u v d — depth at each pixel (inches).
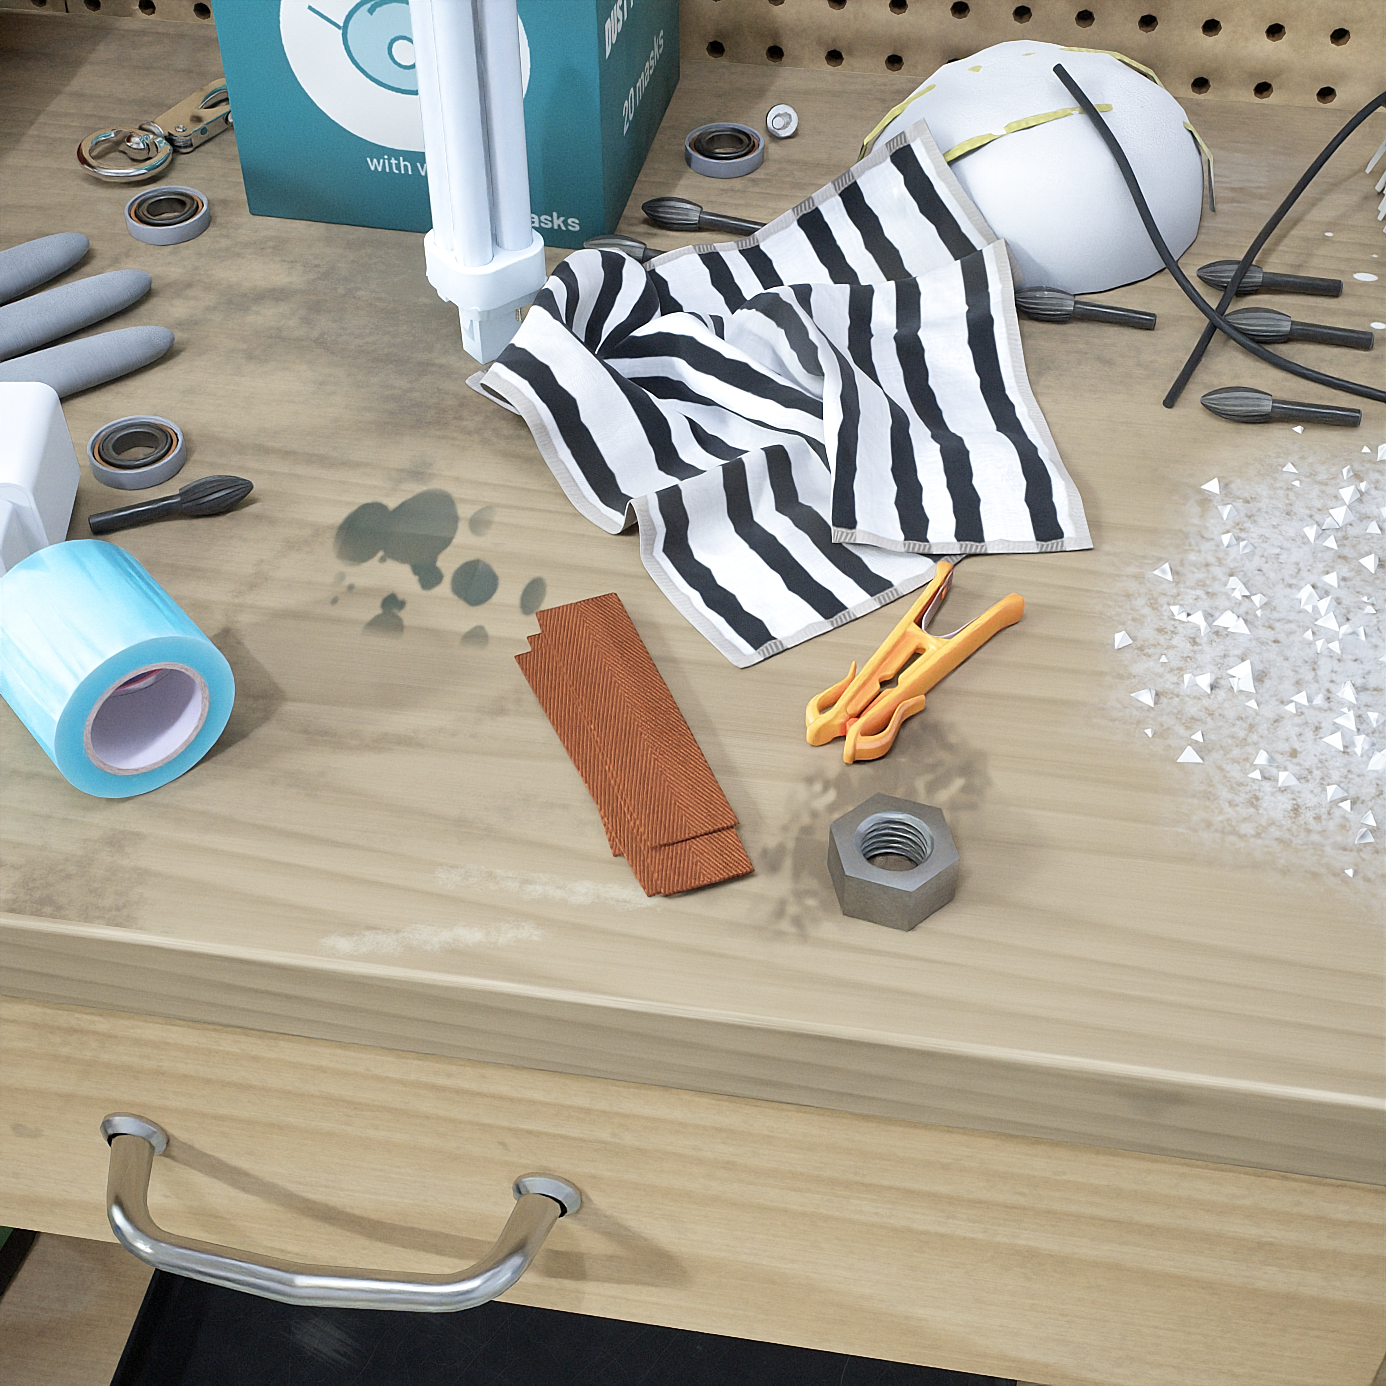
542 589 24.33
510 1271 22.74
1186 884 21.04
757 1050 20.17
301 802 21.93
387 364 27.65
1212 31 32.52
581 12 26.99
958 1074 19.89
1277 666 23.35
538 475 25.92
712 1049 20.28
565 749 22.47
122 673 20.82
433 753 22.44
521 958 20.41
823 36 33.54
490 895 20.99
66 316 27.83
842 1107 20.61
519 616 24.03
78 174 31.24
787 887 21.05
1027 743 22.50
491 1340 44.51
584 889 21.04
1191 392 27.10
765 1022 19.88
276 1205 24.91
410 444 26.39
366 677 23.30
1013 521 25.00
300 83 28.61
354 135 29.02
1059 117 28.18
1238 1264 22.28
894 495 25.12
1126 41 32.74
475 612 24.08
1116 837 21.51
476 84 24.61
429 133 25.39
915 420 26.30
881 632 23.79
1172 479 25.79
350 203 29.85
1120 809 21.79
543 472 25.96
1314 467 25.95
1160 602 24.14
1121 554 24.76
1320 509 25.35
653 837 21.27
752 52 33.95
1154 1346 23.79
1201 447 26.26
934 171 28.08
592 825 21.67
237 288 28.99
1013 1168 21.71
